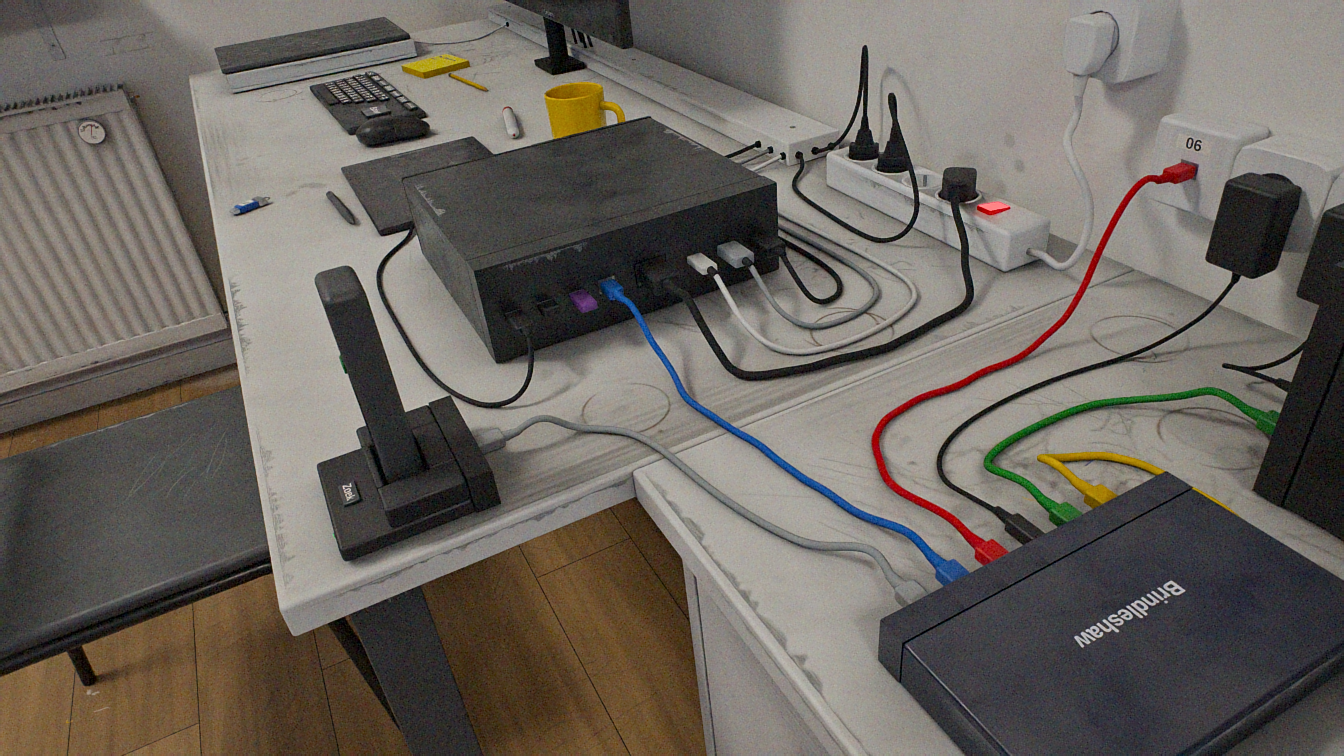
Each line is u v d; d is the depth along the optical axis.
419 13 2.157
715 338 0.786
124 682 1.464
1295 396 0.517
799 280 0.808
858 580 0.534
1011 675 0.428
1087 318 0.757
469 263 0.741
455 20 2.203
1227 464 0.590
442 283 0.931
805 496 0.601
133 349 2.116
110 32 1.891
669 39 1.521
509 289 0.751
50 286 1.973
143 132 1.922
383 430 0.584
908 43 0.996
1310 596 0.450
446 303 0.891
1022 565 0.485
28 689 1.471
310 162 1.317
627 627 1.464
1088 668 0.427
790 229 0.952
